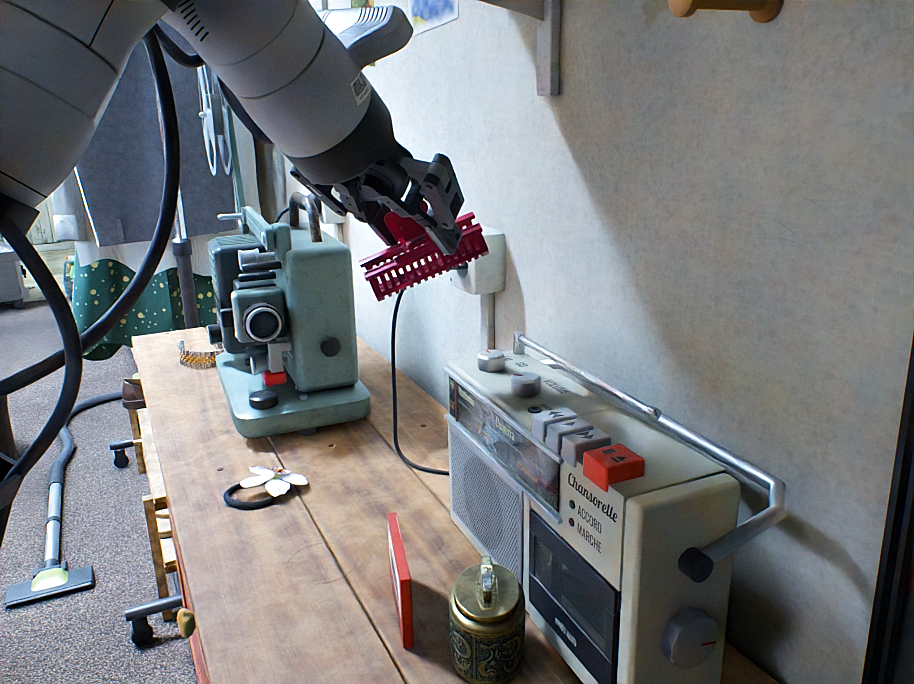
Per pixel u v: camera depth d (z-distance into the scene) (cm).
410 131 105.1
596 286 70.6
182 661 160.8
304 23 42.9
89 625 172.6
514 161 80.7
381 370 120.0
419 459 90.2
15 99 32.3
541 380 65.3
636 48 60.7
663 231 61.1
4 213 32.7
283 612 63.7
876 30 42.5
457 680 55.9
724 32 52.3
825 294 48.2
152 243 39.4
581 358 74.8
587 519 50.6
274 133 47.1
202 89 113.1
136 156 156.4
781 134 49.3
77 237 162.5
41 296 471.2
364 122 48.2
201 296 188.7
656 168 60.7
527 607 61.7
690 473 48.8
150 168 156.9
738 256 54.3
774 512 48.4
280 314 96.7
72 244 627.1
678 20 56.1
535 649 58.8
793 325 50.8
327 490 83.5
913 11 40.5
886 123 42.8
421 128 101.5
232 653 59.1
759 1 47.6
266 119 46.0
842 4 44.1
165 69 40.3
